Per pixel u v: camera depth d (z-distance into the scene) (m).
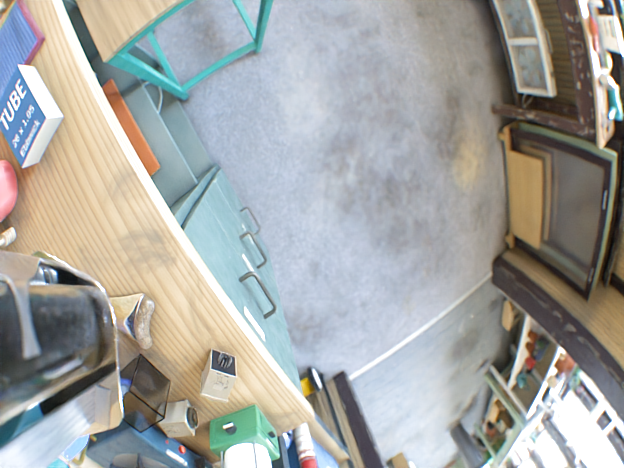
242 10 0.655
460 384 2.443
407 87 1.021
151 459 0.427
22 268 0.087
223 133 0.982
